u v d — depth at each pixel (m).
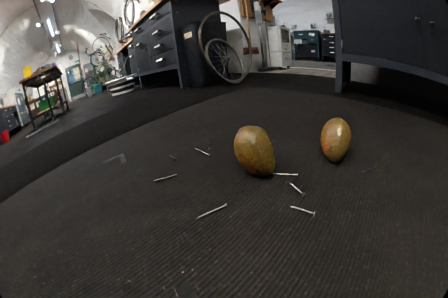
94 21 4.059
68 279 0.147
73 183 0.370
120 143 0.570
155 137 0.569
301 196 0.266
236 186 0.313
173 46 1.374
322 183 0.282
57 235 0.215
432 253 0.093
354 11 0.591
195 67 1.370
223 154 0.418
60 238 0.211
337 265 0.153
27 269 0.131
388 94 0.840
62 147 0.658
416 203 0.174
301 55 4.739
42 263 0.154
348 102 0.688
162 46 1.492
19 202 0.288
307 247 0.187
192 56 1.337
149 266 0.187
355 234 0.180
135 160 0.444
